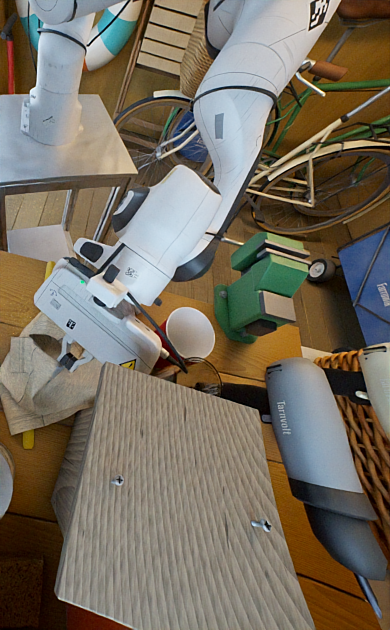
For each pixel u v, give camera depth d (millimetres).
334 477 281
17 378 475
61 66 592
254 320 510
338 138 1641
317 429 296
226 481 245
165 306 584
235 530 223
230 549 214
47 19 479
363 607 426
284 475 479
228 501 235
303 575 427
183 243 333
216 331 577
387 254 1465
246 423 285
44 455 444
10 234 1372
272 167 1542
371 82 1427
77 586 183
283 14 337
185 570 200
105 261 365
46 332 479
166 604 187
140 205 380
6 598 343
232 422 283
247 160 396
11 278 560
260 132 383
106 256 366
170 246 335
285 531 444
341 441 292
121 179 787
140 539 206
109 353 387
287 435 316
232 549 214
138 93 1958
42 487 424
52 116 702
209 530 219
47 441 453
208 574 202
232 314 568
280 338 595
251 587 204
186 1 1430
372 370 380
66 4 455
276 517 235
